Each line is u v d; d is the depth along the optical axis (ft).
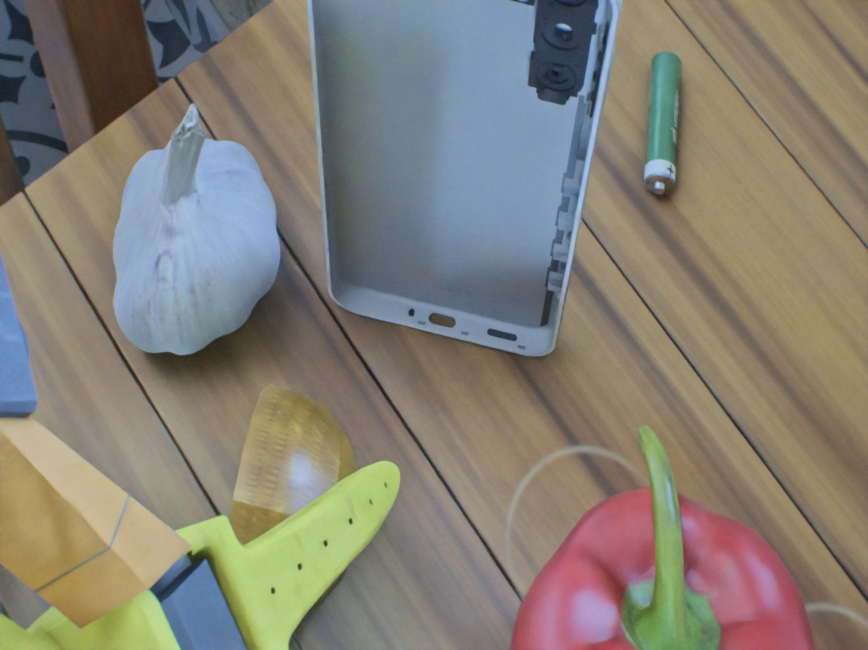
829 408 1.580
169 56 4.698
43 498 1.049
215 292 1.474
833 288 1.633
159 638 1.135
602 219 1.656
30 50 4.692
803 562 1.516
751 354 1.600
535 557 1.510
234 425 1.554
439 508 1.526
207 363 1.579
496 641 1.477
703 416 1.572
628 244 1.646
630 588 1.303
